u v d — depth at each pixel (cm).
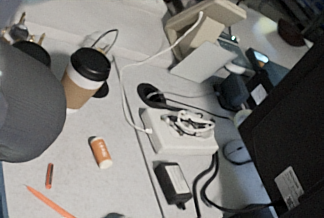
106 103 66.7
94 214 49.9
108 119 64.3
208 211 63.4
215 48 78.8
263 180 64.3
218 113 87.5
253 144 67.4
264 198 75.7
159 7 96.9
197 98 86.4
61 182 50.2
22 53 7.3
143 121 68.3
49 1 74.0
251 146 67.8
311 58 57.8
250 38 133.6
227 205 67.4
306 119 54.5
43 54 49.0
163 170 60.2
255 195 74.5
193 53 79.9
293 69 60.9
